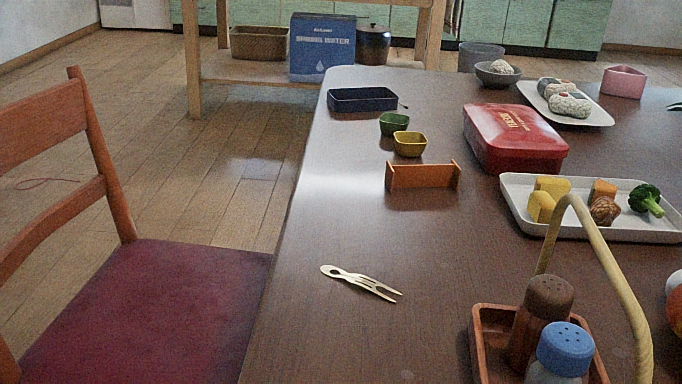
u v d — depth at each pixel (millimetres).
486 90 1153
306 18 2768
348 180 747
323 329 486
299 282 544
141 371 783
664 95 1201
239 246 1922
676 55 5096
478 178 774
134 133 2764
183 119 2966
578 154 871
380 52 3213
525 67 4350
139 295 930
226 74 2949
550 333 369
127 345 826
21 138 833
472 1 4457
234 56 3228
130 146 2621
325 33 2774
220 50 3399
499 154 760
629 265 599
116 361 797
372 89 1056
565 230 629
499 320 485
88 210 2082
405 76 1213
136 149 2594
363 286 535
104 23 4780
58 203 918
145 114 3007
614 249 626
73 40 4376
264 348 462
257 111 3132
